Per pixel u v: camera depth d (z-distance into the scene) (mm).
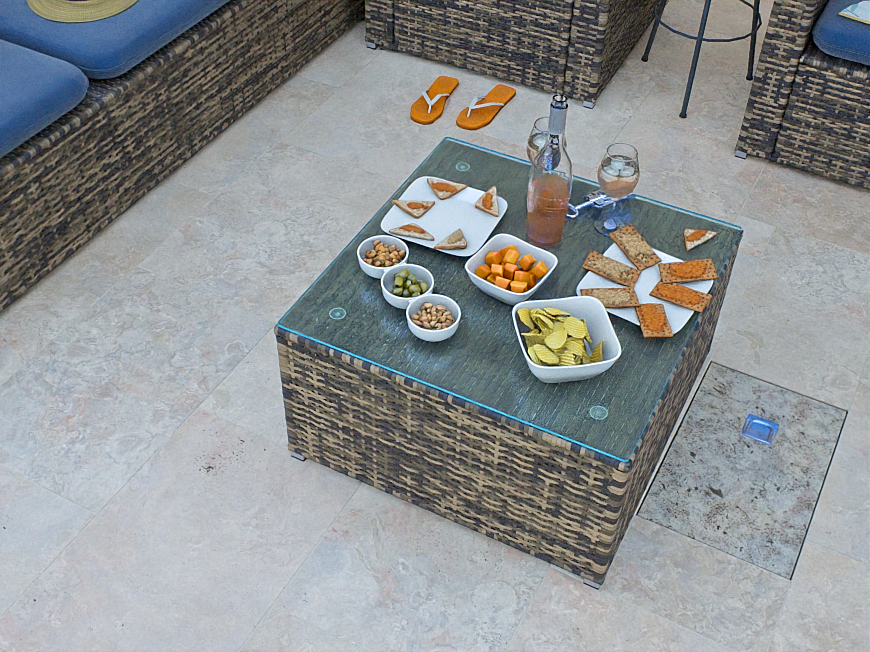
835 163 2822
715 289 2013
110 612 1898
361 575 1964
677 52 3363
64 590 1928
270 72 3063
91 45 2475
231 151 2921
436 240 2069
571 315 1880
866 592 1963
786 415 2273
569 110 3108
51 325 2417
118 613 1897
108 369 2323
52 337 2390
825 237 2710
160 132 2979
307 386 2120
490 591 1946
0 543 1996
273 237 2660
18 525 2026
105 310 2457
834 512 2091
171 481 2109
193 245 2631
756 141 2894
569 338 1812
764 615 1923
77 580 1943
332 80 3196
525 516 2068
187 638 1865
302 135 2984
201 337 2400
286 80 3190
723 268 2054
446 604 1925
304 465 2145
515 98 3148
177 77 2691
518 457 1814
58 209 2465
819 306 2522
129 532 2021
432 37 3203
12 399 2254
